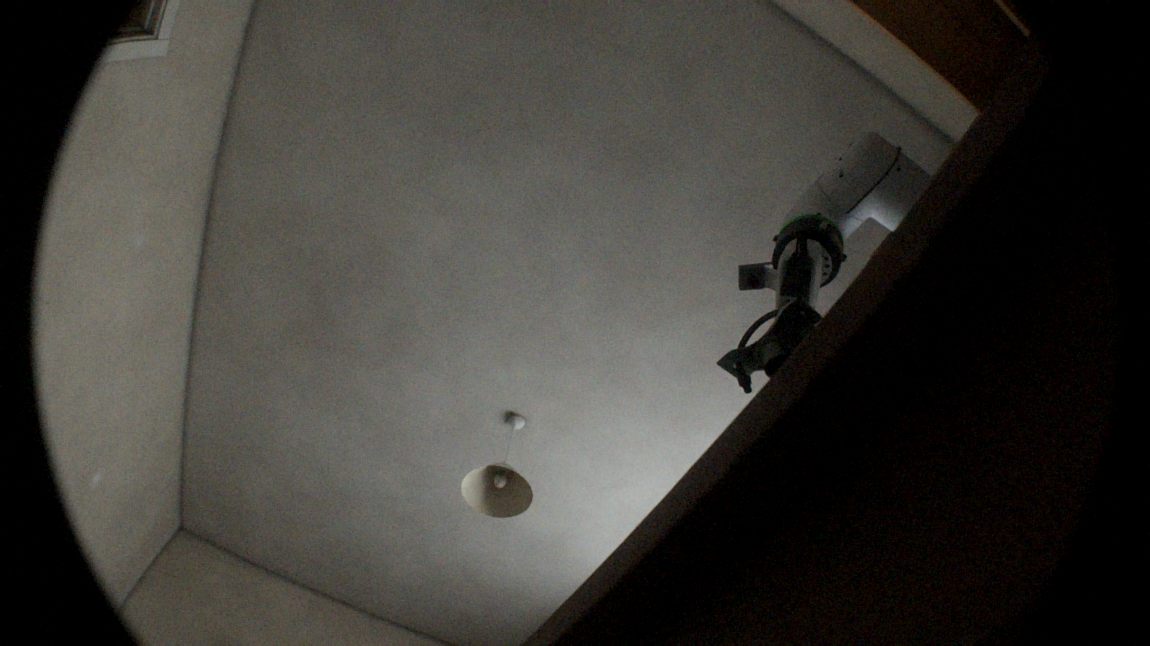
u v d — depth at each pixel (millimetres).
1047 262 140
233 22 1595
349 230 2060
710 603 221
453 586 3189
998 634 105
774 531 207
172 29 1325
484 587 3168
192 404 2596
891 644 132
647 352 2254
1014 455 126
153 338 2046
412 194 1973
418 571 3137
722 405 2367
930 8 758
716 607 215
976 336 157
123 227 1562
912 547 144
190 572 2973
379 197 1986
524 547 2943
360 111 1829
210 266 2178
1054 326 129
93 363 1675
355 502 2858
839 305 177
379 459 2674
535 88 1763
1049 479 112
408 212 2010
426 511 2847
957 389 155
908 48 796
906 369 169
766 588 194
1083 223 129
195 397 2569
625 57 1697
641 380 2327
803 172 1842
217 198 2019
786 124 1765
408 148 1888
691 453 2518
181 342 2303
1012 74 135
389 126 1852
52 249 1230
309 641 3063
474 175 1924
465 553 3009
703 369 2278
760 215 1931
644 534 231
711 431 2445
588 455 2565
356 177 1952
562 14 1643
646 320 2177
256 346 2373
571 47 1692
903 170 666
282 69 1762
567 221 1989
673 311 2149
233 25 1605
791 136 1784
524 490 2101
